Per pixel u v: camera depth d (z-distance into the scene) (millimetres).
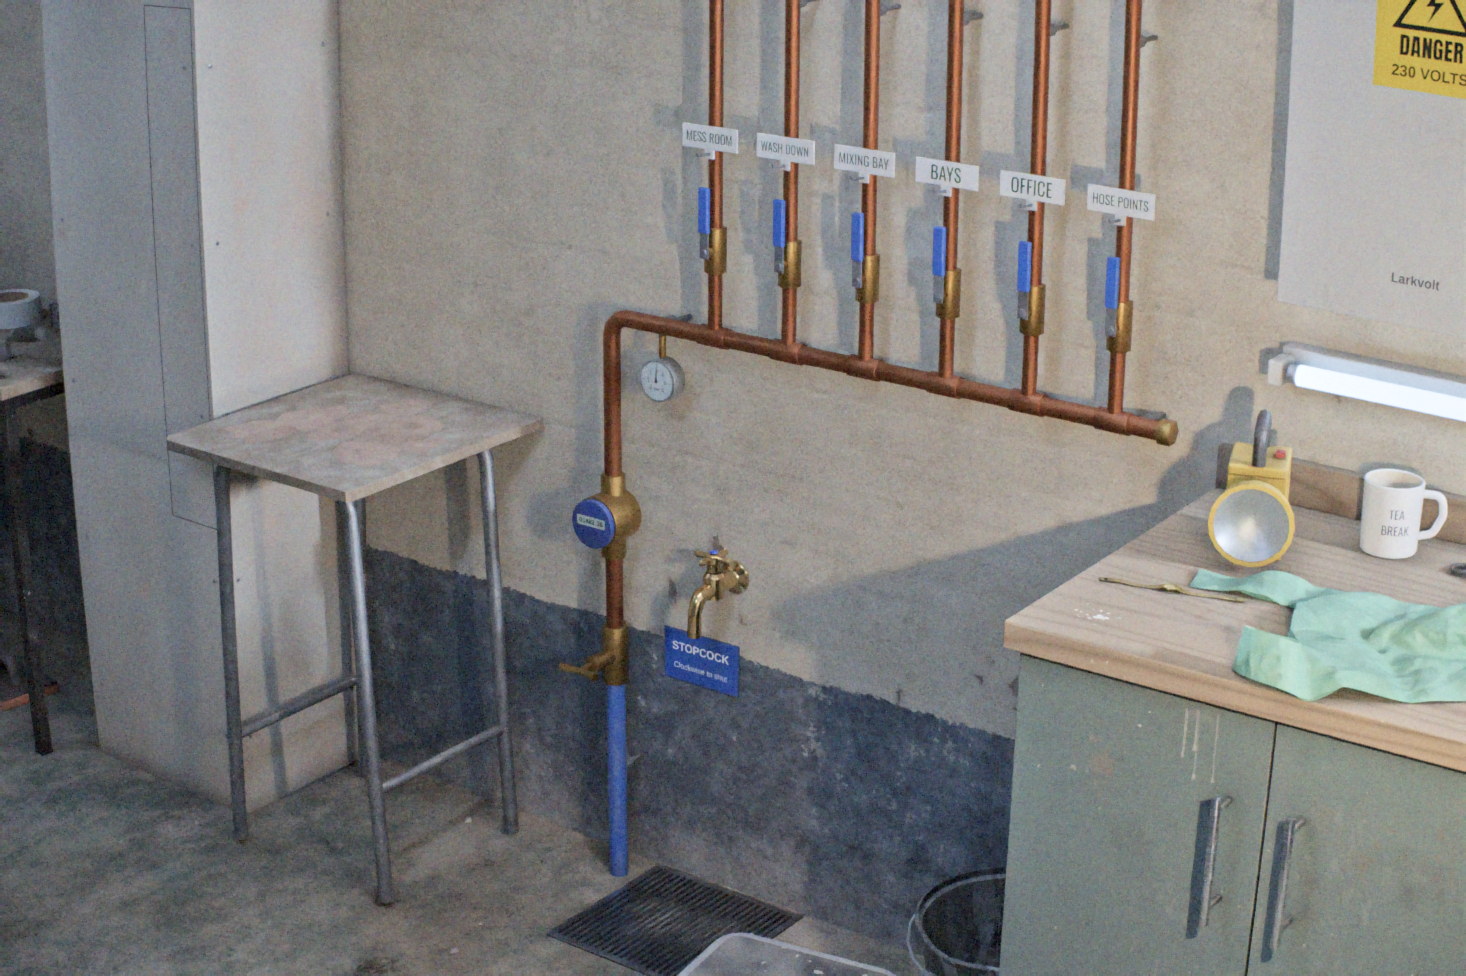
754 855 3888
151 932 3752
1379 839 2522
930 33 3255
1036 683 2745
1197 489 3204
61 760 4346
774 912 3855
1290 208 2874
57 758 4354
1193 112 3048
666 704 3911
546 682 4067
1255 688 2543
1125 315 3105
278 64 3843
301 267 3994
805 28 3378
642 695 3938
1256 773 2596
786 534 3659
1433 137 2730
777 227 3378
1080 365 3262
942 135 3292
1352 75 2771
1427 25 2692
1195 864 2678
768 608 3722
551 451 3909
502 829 4131
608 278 3732
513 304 3869
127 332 3981
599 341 3779
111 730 4343
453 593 4146
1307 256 2878
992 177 3262
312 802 4214
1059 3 3120
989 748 3539
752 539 3703
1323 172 2832
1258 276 3059
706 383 3672
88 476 4164
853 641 3639
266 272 3928
